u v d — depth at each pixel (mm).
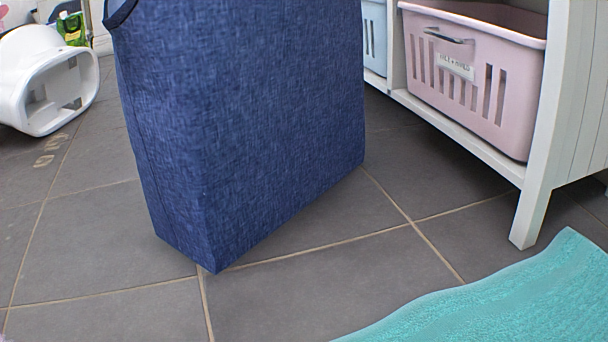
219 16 411
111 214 688
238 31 434
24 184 809
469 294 474
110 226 656
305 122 601
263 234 611
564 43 385
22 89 906
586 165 530
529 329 410
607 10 397
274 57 491
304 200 674
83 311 481
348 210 669
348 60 643
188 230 537
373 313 477
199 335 456
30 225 662
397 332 436
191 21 395
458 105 661
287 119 563
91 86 1244
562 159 496
